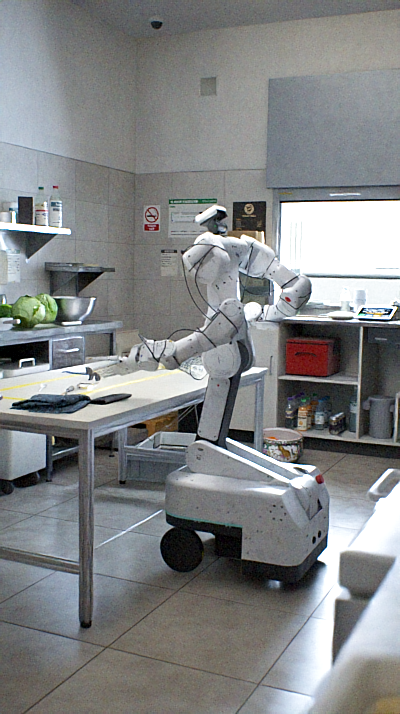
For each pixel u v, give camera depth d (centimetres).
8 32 488.5
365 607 102.5
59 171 548.7
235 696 227.3
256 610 286.2
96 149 587.7
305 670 243.1
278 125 583.0
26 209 480.2
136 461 461.8
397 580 85.5
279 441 490.2
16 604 287.1
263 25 587.8
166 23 591.3
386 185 559.5
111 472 478.5
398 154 549.4
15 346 456.9
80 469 264.2
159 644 258.6
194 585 308.2
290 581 300.9
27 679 234.4
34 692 227.2
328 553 346.3
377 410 530.6
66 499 420.4
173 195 631.2
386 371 571.4
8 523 378.7
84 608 269.5
